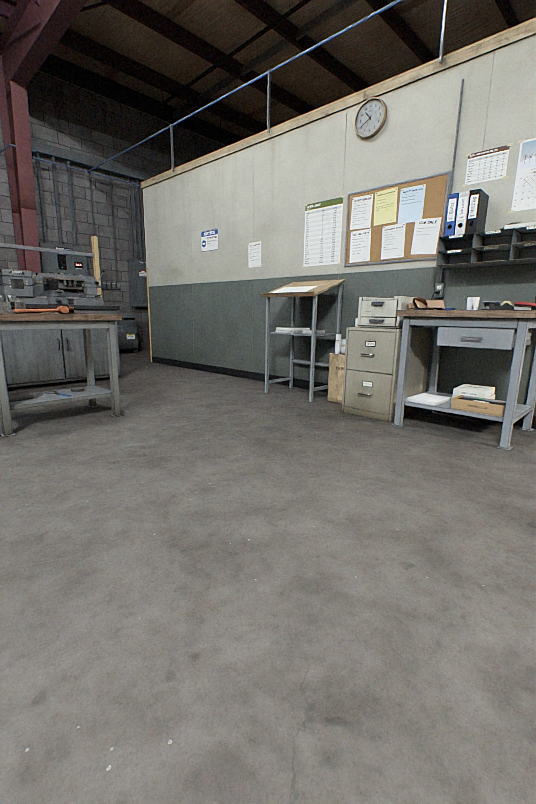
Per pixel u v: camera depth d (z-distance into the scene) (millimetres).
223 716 835
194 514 1668
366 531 1555
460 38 6355
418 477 2080
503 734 806
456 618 1114
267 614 1119
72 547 1424
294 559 1371
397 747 779
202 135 8923
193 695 880
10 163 6509
